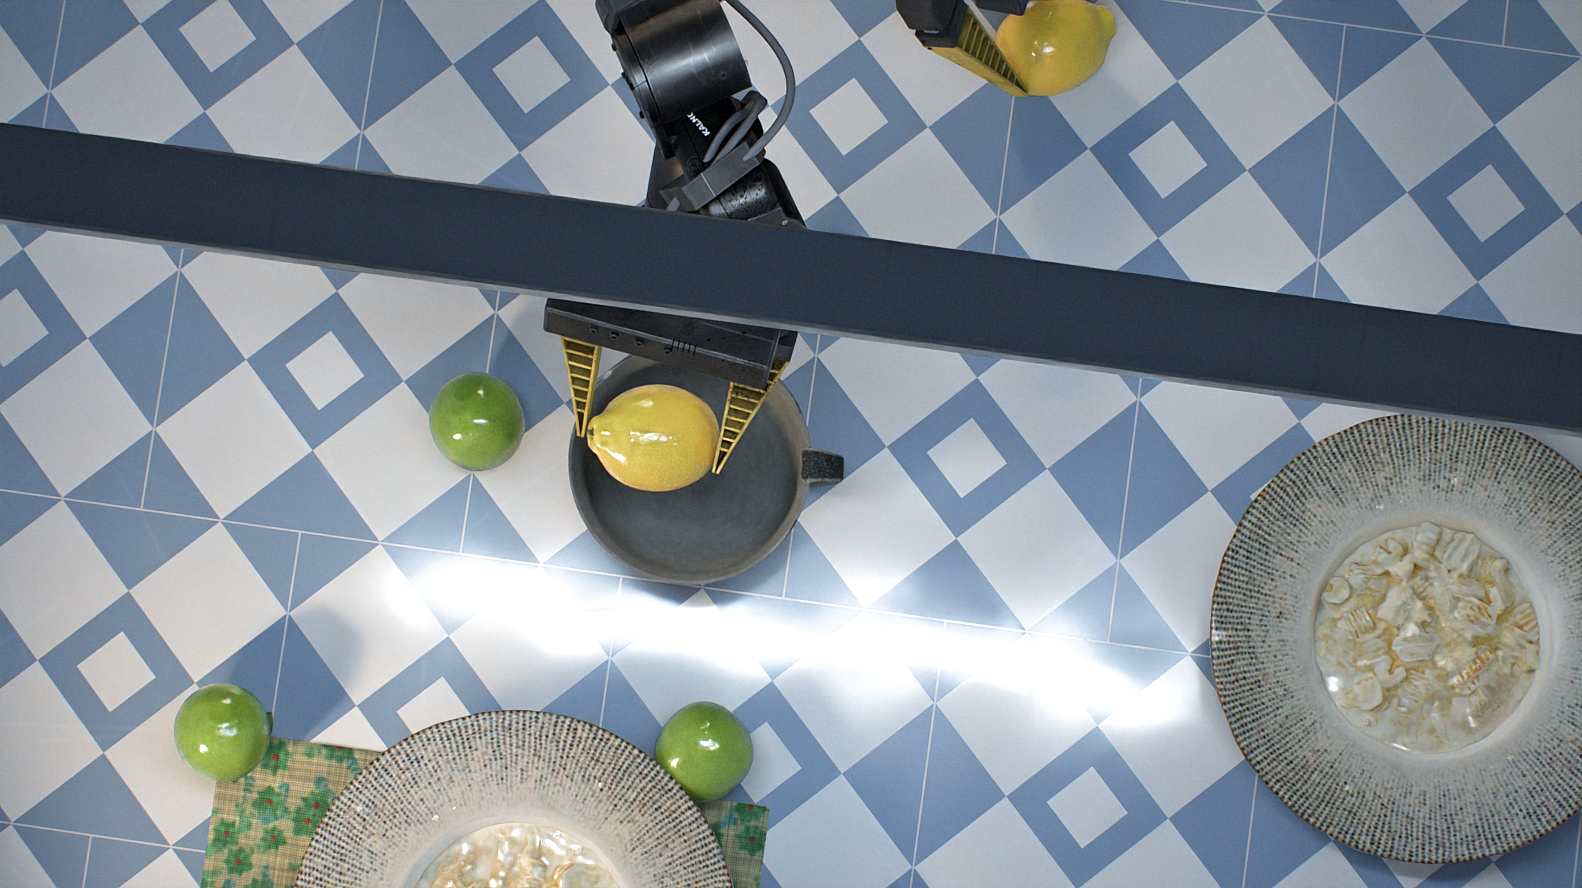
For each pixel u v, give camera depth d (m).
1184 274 2.300
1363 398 1.316
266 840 2.259
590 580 2.279
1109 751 2.262
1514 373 1.316
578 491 2.193
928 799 2.259
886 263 1.324
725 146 1.833
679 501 2.258
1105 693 2.267
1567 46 2.316
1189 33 2.320
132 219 1.329
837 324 1.321
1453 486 2.235
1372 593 2.246
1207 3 2.322
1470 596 2.239
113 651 2.277
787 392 2.199
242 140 2.318
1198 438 2.286
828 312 1.322
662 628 2.275
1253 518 2.228
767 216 1.840
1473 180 2.306
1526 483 2.232
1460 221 2.302
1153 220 2.305
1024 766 2.261
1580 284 2.296
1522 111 2.311
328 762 2.264
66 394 2.298
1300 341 1.319
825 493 2.285
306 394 2.296
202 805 2.264
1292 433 2.286
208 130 2.319
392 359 2.298
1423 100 2.313
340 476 2.289
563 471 2.288
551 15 2.326
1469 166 2.307
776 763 2.263
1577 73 2.314
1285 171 2.308
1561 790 2.206
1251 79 2.316
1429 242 2.301
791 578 2.278
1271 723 2.215
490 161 2.314
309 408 2.295
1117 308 1.321
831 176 2.310
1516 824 2.203
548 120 2.317
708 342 1.908
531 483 2.287
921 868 2.254
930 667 2.270
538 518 2.285
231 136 2.318
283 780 2.263
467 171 2.314
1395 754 2.219
